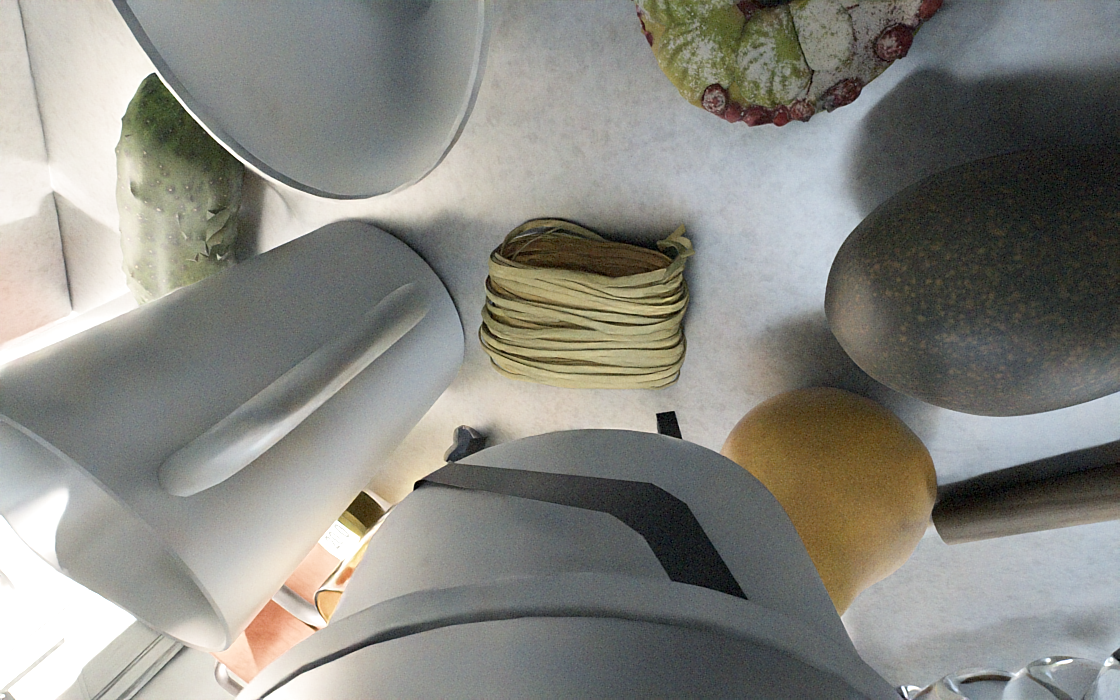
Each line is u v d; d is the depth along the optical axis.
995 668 0.270
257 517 0.190
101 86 0.302
